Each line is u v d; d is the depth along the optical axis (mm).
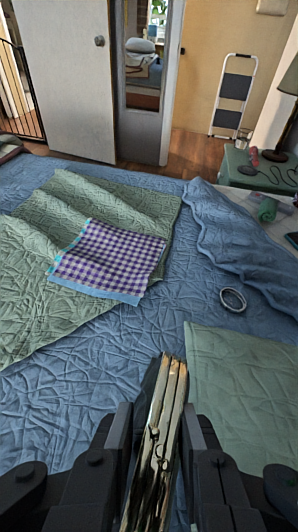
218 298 528
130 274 538
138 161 2364
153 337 449
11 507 54
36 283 502
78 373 393
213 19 2402
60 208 671
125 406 105
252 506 60
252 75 2671
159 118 2047
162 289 532
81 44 1665
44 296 480
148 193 803
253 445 253
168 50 1710
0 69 2563
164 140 2161
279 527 57
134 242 617
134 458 102
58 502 61
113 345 432
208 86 2812
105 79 1773
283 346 356
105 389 381
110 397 373
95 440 86
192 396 314
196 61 2663
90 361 409
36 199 717
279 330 486
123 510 89
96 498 56
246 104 2879
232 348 337
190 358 349
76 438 332
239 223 692
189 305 510
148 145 2232
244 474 71
